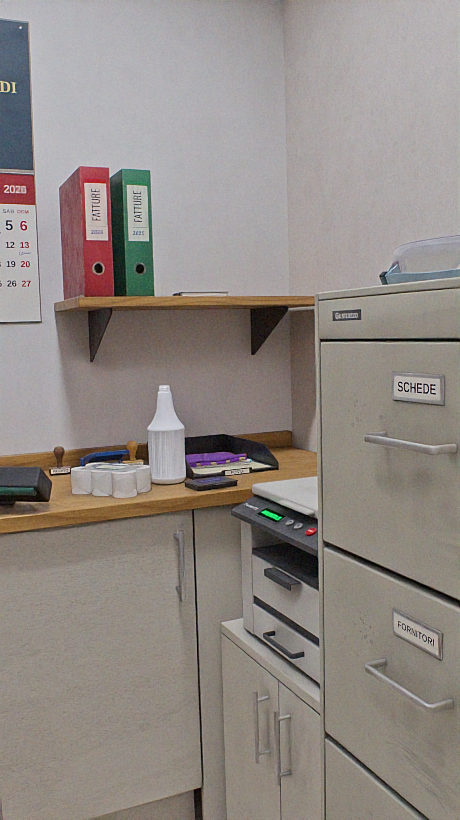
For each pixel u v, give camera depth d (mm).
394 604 966
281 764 1521
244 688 1663
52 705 1674
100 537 1689
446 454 856
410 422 911
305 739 1420
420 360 886
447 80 1705
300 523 1456
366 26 1963
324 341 1082
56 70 2073
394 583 963
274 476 1954
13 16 2012
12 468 1609
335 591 1095
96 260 1875
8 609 1615
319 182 2231
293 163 2359
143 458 2250
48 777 1684
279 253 2415
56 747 1686
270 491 1607
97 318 2079
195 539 1794
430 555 894
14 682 1634
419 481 903
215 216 2312
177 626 1788
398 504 944
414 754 946
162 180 2231
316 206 2256
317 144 2225
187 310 2300
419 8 1769
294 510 1537
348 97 2063
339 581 1083
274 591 1552
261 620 1618
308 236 2310
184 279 2287
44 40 2052
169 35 2200
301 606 1452
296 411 2455
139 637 1749
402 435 927
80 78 2103
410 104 1829
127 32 2147
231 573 1842
